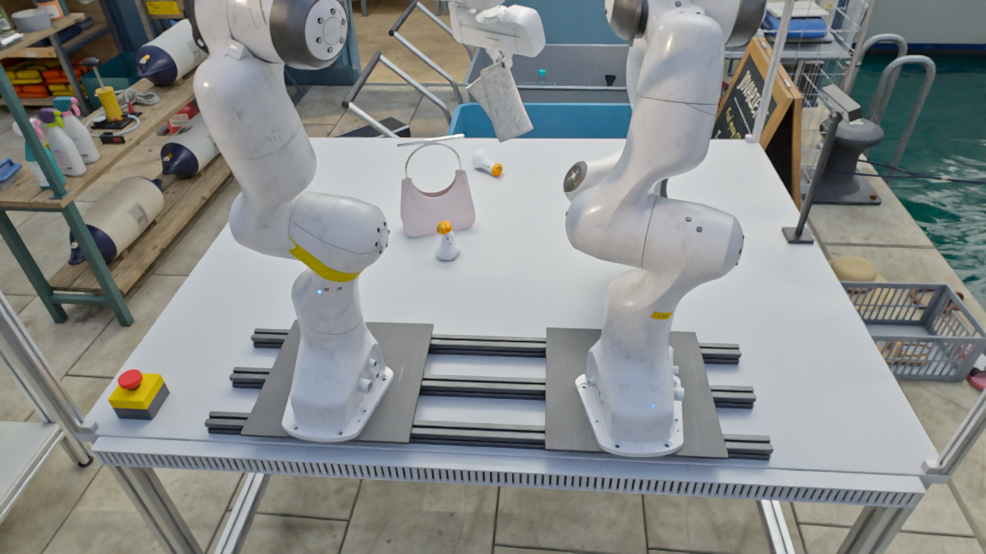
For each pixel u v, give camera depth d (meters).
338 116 4.327
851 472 1.020
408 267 1.493
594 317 1.332
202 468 1.116
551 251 1.524
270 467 1.102
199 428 1.134
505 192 1.752
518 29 1.133
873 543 1.158
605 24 4.027
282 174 0.817
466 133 2.718
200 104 0.744
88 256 2.445
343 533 1.898
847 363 1.204
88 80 4.334
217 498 2.005
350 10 4.450
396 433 1.065
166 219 3.024
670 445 1.018
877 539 1.167
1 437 1.933
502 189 1.765
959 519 1.864
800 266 1.444
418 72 4.939
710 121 0.830
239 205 0.932
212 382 1.222
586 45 3.214
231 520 1.699
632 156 0.862
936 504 1.904
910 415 1.102
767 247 1.507
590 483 1.048
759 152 1.885
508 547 1.845
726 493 1.035
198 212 3.390
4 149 4.095
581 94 2.808
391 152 1.968
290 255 0.950
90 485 2.060
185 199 3.168
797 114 2.115
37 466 1.894
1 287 2.924
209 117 0.748
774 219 1.600
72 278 2.676
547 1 4.056
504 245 1.551
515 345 1.231
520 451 1.071
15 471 1.833
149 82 3.179
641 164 0.852
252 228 0.919
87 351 2.563
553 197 1.722
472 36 1.227
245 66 0.731
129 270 2.707
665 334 0.999
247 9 0.701
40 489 2.056
